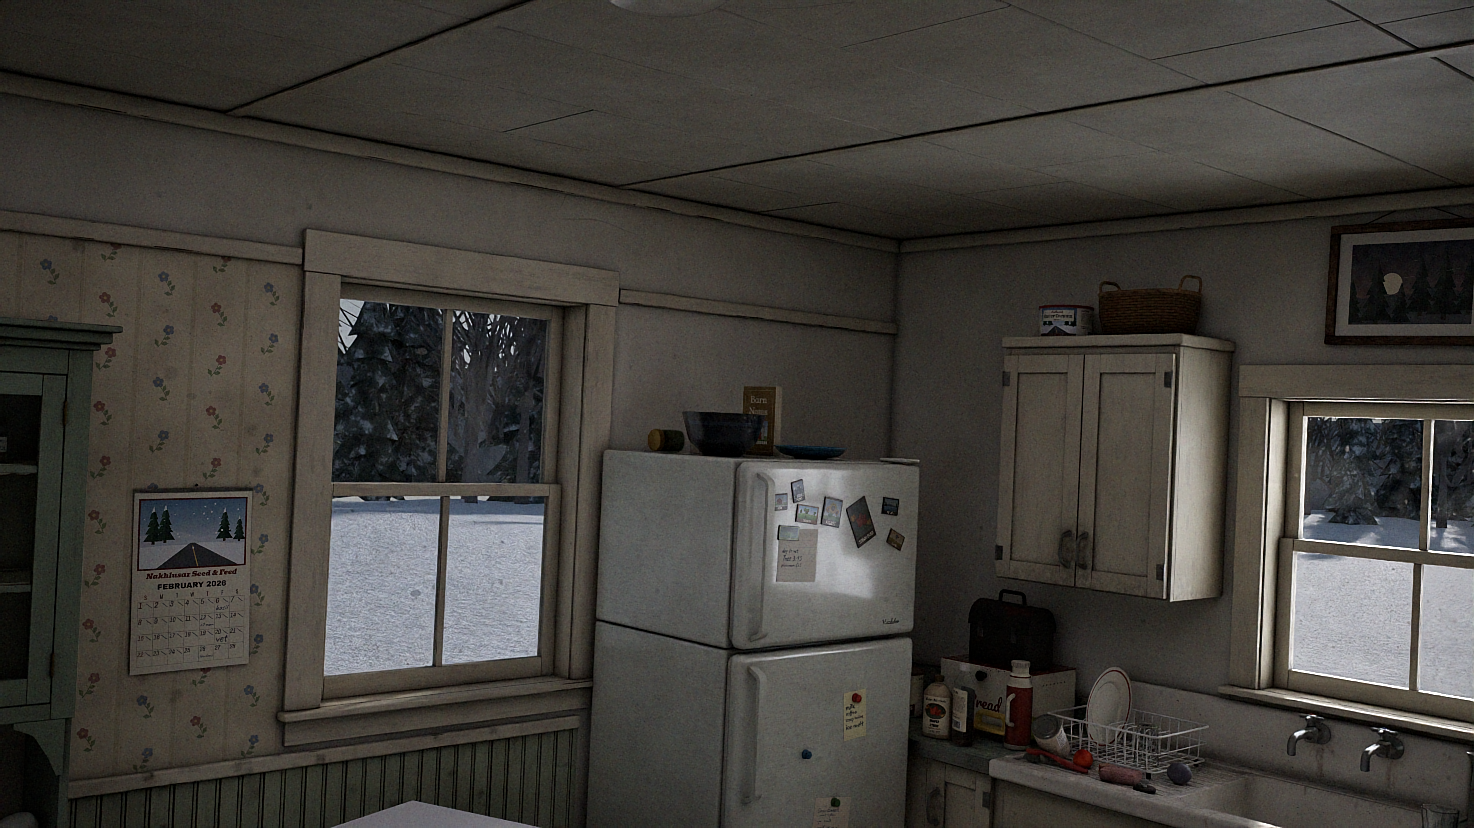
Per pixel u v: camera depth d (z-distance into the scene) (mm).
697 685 3800
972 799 4038
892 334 5106
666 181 4065
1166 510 3906
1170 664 4229
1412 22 2286
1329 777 3812
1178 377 3918
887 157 3601
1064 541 4157
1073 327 4304
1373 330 3796
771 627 3743
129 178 3271
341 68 2920
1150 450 3961
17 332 2794
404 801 3787
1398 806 3618
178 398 3358
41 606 2863
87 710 3231
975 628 4510
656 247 4359
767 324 4693
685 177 3985
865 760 4011
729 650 3740
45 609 2869
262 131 3465
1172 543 3911
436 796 3855
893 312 5129
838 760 3934
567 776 4160
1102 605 4418
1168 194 3950
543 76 2915
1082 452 4123
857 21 2421
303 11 2510
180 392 3361
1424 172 3488
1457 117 2918
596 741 4139
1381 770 3708
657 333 4369
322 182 3599
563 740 4144
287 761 3542
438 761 3857
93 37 2758
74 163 3188
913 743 4166
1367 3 2201
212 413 3415
